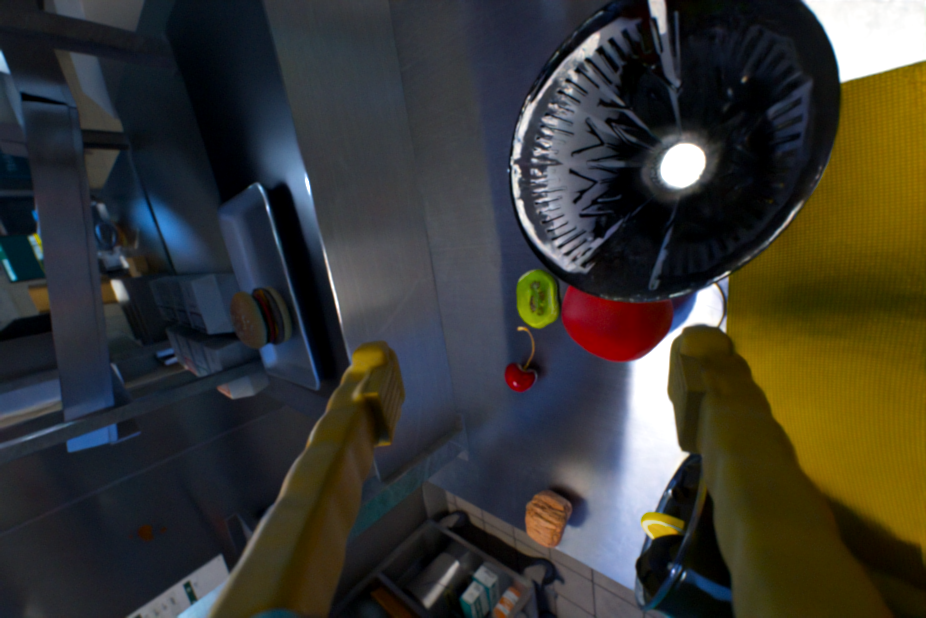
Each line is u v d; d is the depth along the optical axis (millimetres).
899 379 175
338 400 138
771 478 80
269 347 732
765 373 207
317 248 502
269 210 513
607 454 293
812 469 206
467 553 1837
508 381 306
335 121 278
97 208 1645
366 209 304
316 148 269
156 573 1187
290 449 1481
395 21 308
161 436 1168
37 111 550
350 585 1742
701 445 115
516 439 357
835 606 58
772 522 72
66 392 589
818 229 177
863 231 168
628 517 297
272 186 538
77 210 584
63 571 1035
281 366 721
